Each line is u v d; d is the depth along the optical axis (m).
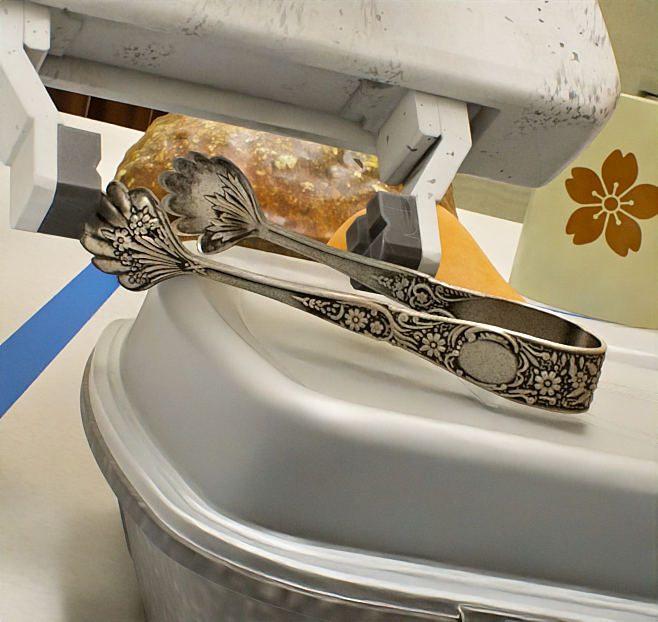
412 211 0.409
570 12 0.453
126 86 0.419
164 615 0.330
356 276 0.402
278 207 0.803
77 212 0.375
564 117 0.439
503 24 0.440
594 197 1.003
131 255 0.385
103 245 0.387
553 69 0.439
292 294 0.379
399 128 0.430
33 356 0.596
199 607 0.305
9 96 0.379
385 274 0.398
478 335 0.369
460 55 0.427
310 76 0.429
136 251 0.384
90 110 3.125
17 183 0.381
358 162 0.816
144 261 0.383
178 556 0.299
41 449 0.491
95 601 0.387
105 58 0.418
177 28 0.400
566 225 1.012
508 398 0.370
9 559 0.400
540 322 0.382
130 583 0.404
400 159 0.429
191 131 0.816
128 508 0.319
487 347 0.369
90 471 0.482
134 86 0.420
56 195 0.371
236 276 0.381
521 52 0.437
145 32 0.411
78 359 0.608
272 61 0.424
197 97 0.426
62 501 0.451
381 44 0.419
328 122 0.440
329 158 0.812
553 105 0.436
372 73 0.419
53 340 0.627
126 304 0.724
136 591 0.399
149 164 0.808
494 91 0.429
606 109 0.443
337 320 0.378
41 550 0.411
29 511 0.437
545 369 0.366
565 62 0.442
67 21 0.400
